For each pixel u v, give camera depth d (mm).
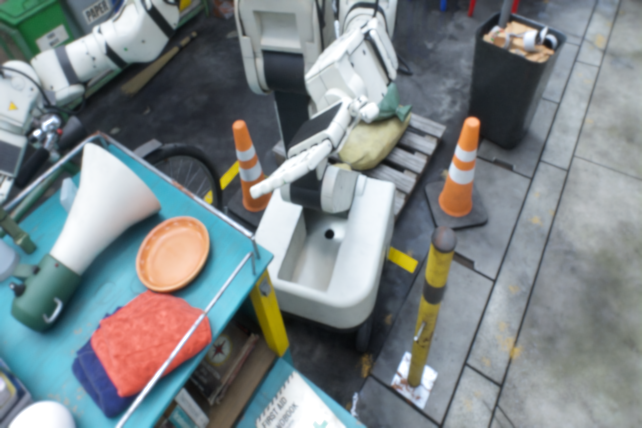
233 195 2243
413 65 2765
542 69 1841
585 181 2012
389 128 2116
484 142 2255
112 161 787
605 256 1758
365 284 1388
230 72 2983
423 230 1956
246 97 2772
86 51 925
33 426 589
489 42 1940
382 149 2055
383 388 1547
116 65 965
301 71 971
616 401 1424
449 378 1539
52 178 1211
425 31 3002
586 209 1914
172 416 845
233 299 774
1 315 814
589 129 2219
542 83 1951
